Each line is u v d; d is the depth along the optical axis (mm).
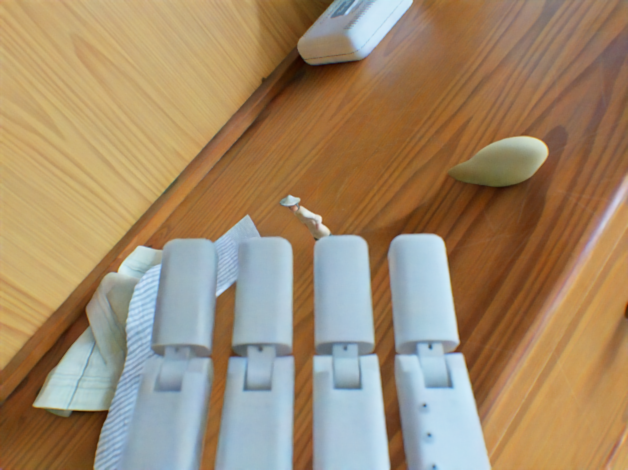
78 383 407
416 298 129
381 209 354
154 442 109
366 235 345
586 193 266
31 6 500
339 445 108
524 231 273
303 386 292
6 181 515
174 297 131
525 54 374
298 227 398
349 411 113
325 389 117
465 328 256
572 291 244
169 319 128
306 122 508
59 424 412
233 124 580
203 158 565
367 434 109
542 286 247
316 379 120
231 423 112
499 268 267
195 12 589
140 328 401
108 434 360
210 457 298
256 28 635
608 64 318
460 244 293
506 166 284
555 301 241
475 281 271
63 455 382
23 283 540
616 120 286
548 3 399
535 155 276
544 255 257
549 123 315
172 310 129
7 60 497
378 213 353
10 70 499
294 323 330
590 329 301
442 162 349
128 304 428
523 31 394
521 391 234
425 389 116
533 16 399
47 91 520
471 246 288
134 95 569
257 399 116
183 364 124
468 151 341
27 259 538
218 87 622
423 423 111
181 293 131
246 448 108
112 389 395
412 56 470
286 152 491
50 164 534
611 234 255
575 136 296
